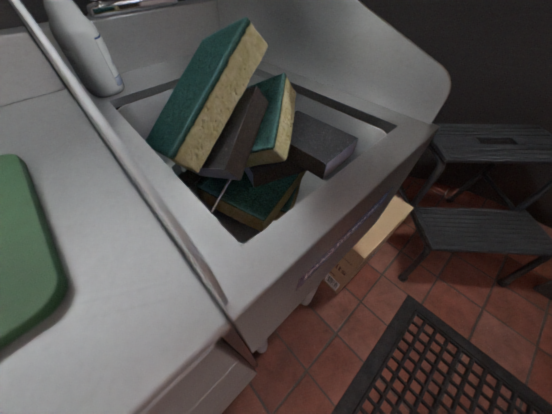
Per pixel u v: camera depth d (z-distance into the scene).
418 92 0.248
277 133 0.233
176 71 0.381
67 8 0.259
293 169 0.295
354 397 0.655
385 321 0.790
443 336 0.751
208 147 0.217
